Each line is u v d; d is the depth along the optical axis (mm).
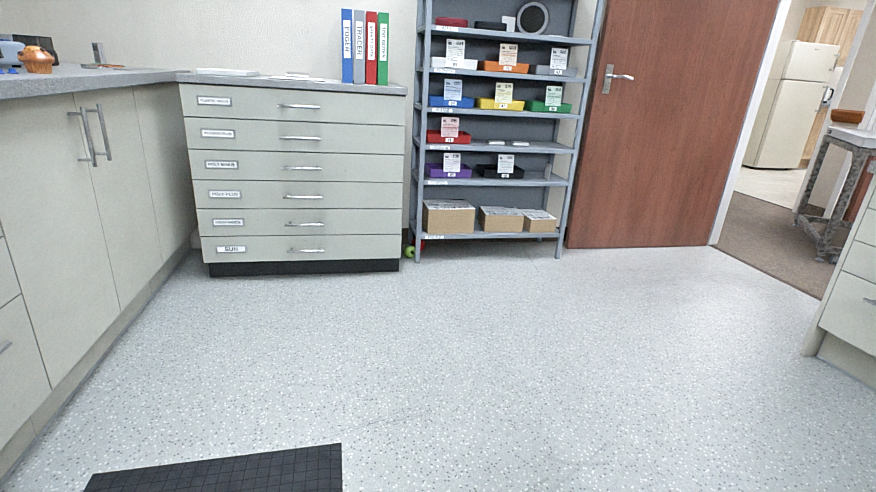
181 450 1193
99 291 1385
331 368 1554
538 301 2120
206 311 1843
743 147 2837
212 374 1484
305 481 1118
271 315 1848
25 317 1062
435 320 1897
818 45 5613
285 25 2154
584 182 2635
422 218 2528
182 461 1161
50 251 1157
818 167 3402
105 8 1984
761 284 2484
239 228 2003
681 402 1510
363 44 1946
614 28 2342
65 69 1483
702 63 2520
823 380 1681
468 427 1339
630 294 2256
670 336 1903
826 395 1598
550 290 2238
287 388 1445
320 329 1775
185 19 2061
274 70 2214
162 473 1113
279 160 1934
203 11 2064
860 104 3533
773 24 2564
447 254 2586
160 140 1870
